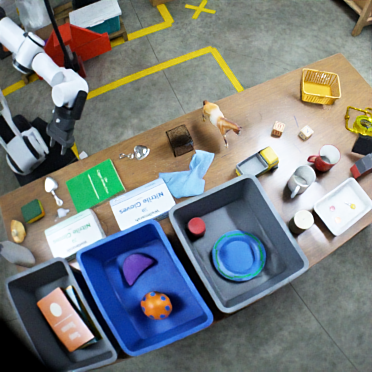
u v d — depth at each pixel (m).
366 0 2.761
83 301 0.619
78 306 0.682
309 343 1.377
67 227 0.815
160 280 0.851
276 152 1.206
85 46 2.048
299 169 1.110
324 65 1.518
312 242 1.026
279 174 1.156
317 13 2.995
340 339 1.406
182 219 0.940
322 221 1.077
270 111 1.309
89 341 0.620
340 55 1.583
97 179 0.975
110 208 0.953
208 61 2.395
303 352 1.338
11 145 1.031
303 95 1.382
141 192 0.952
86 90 0.858
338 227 1.069
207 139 1.184
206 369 1.194
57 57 1.932
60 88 0.754
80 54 2.070
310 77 1.456
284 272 0.921
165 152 1.120
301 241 1.022
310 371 1.265
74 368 0.493
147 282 0.837
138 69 2.235
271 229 0.957
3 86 1.882
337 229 1.063
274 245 0.986
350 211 1.112
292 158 1.204
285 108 1.331
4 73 1.949
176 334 0.648
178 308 0.809
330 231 1.059
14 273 1.184
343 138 1.297
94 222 0.854
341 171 1.207
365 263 1.713
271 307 1.485
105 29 2.170
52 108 1.896
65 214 0.890
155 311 0.714
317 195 1.133
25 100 1.872
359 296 1.582
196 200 0.878
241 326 1.391
